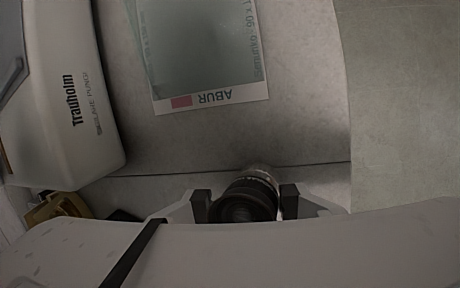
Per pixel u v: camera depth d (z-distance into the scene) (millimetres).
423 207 53
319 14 93
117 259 52
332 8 90
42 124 100
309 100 111
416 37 634
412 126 764
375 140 853
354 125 870
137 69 143
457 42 551
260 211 94
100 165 135
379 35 699
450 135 692
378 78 763
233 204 99
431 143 745
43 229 65
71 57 114
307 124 116
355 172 935
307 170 125
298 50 104
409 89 722
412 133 772
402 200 879
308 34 99
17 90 103
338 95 104
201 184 157
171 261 51
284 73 111
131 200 196
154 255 53
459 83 606
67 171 111
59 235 62
